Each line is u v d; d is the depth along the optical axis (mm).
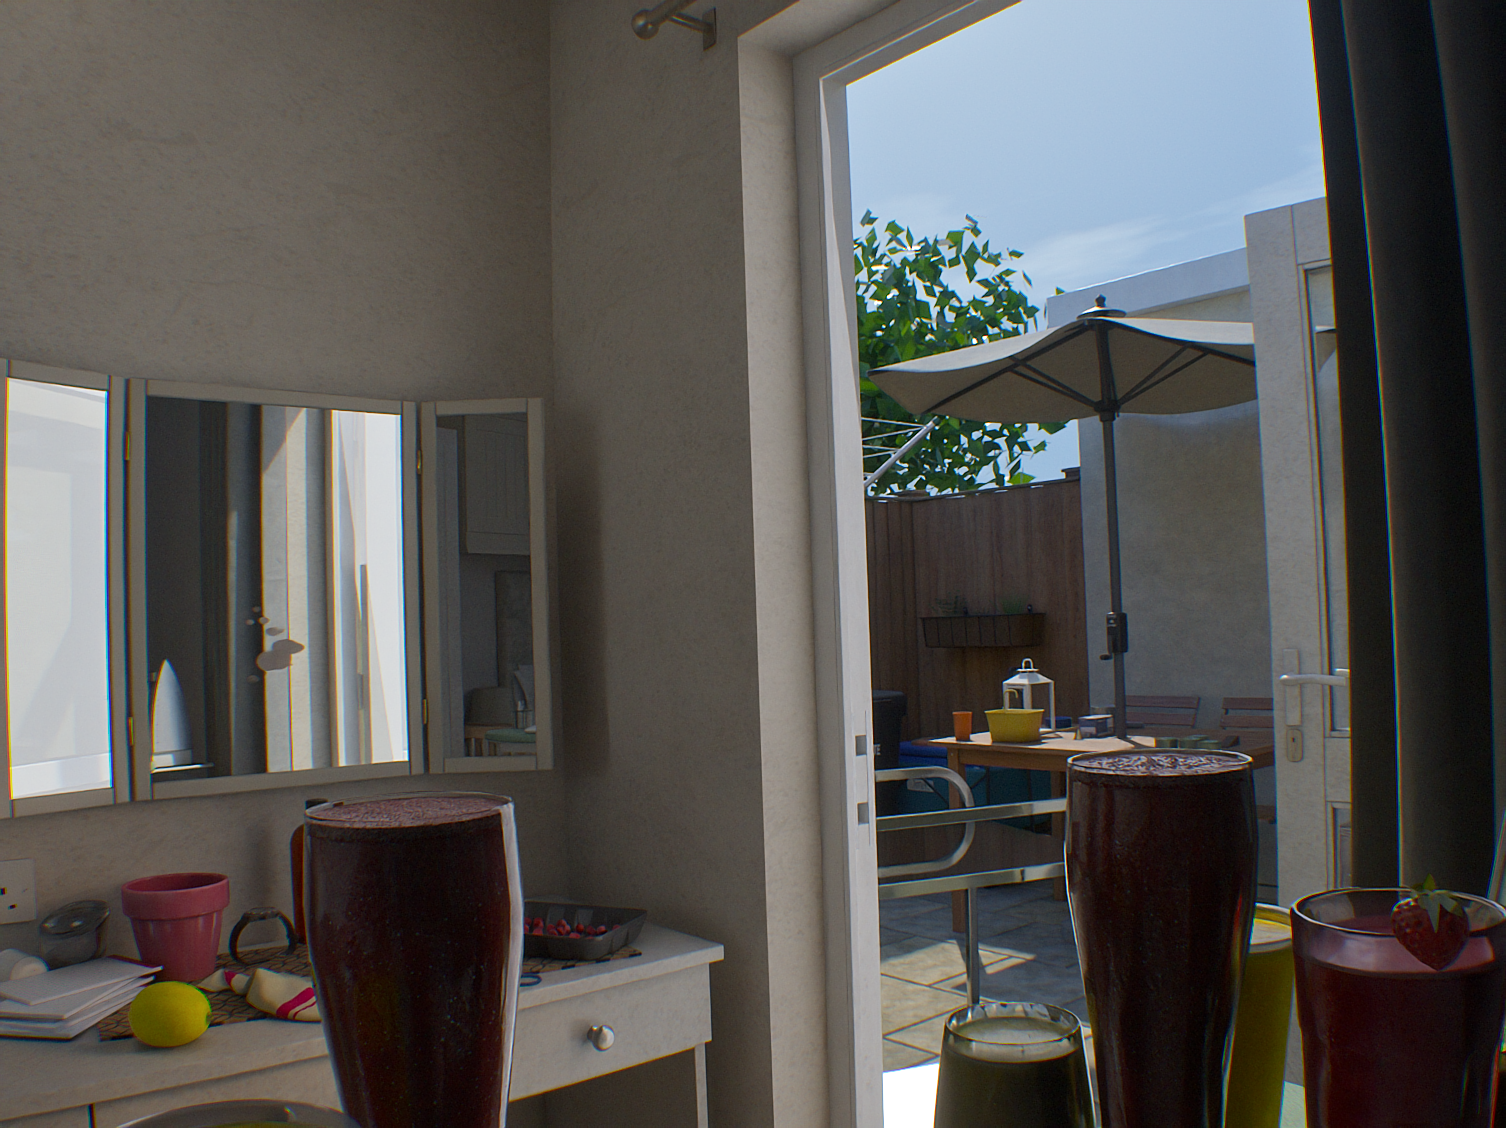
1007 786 5269
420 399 1969
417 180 1981
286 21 1837
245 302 1784
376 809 457
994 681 5887
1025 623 5523
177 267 1718
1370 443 1002
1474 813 925
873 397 14011
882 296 12859
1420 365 895
